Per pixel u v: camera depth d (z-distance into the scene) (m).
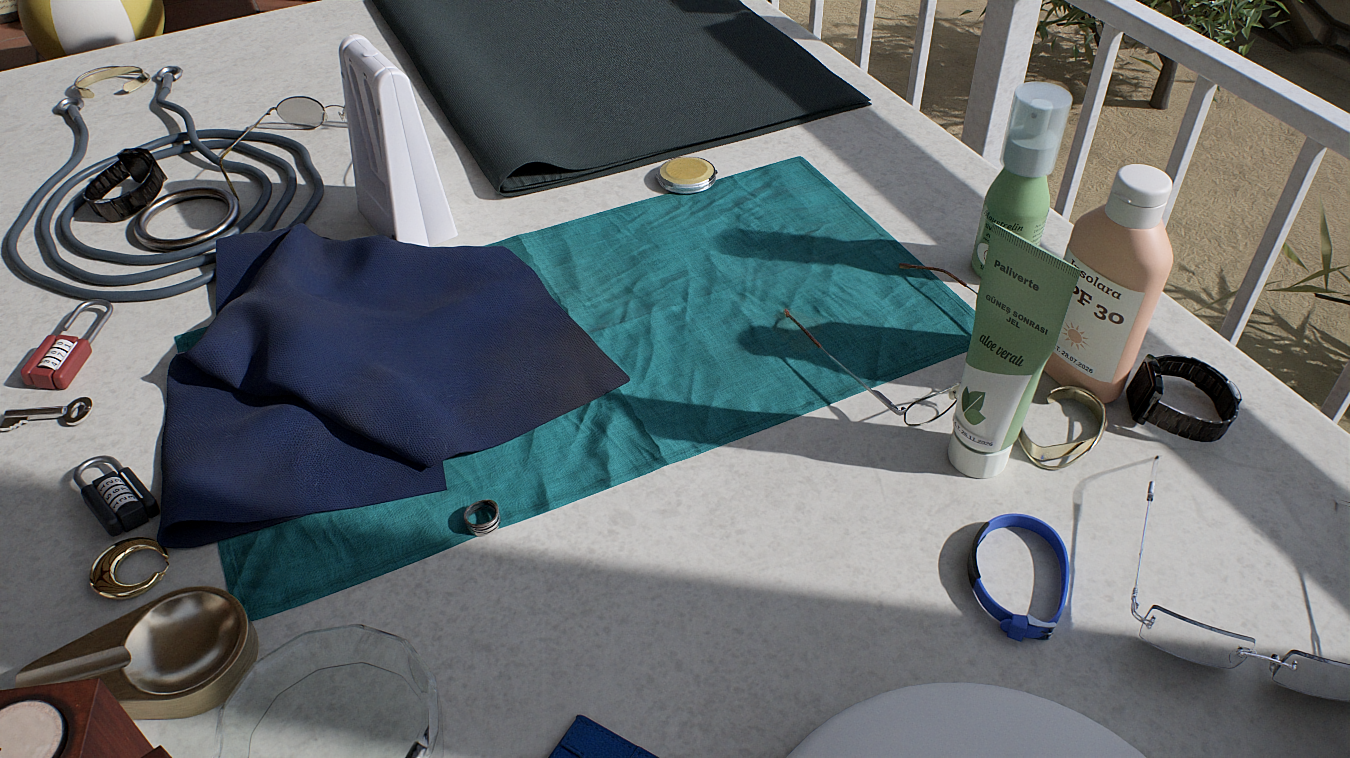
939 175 0.891
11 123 0.991
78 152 0.931
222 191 0.871
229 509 0.613
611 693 0.535
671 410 0.685
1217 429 0.644
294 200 0.877
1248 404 0.682
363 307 0.761
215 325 0.701
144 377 0.717
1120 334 0.639
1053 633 0.556
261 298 0.711
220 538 0.608
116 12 2.385
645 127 0.939
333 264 0.794
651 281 0.786
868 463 0.649
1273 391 0.690
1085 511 0.618
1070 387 0.680
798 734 0.517
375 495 0.632
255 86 1.032
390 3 1.132
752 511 0.622
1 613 0.573
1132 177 0.594
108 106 1.010
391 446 0.649
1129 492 0.628
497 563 0.597
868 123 0.957
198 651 0.546
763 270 0.794
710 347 0.730
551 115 0.963
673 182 0.868
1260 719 0.516
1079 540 0.602
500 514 0.622
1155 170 0.600
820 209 0.853
